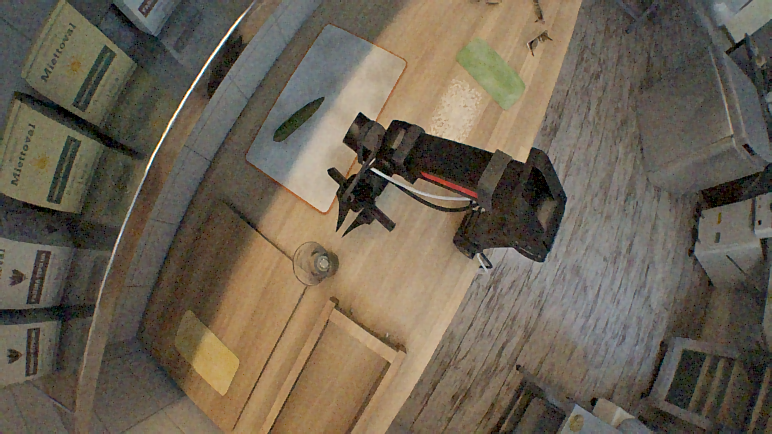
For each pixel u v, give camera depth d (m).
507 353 1.554
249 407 0.680
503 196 0.323
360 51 0.788
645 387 1.492
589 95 1.745
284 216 0.739
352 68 0.782
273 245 0.714
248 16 0.310
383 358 0.688
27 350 0.182
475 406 1.519
